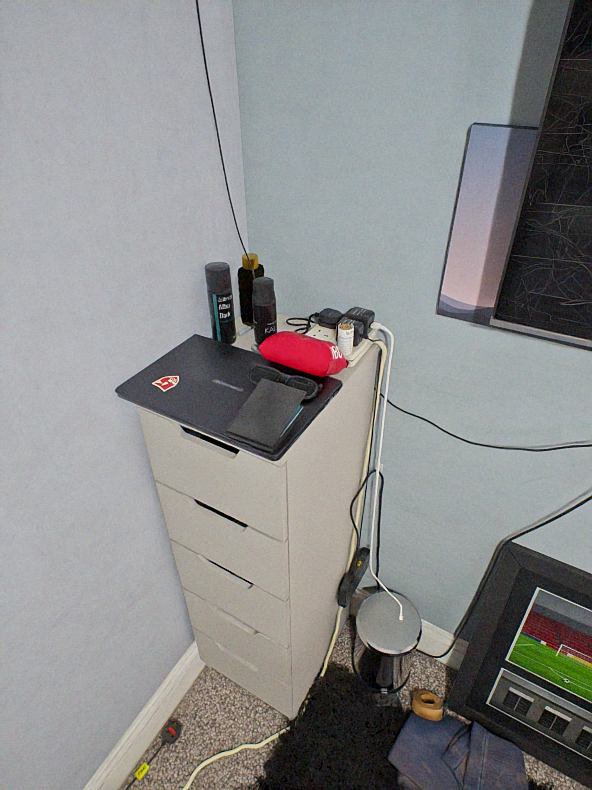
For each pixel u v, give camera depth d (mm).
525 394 1012
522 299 803
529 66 735
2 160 642
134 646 1265
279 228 1102
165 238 932
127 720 1346
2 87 617
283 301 1205
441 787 1345
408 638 1426
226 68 938
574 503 1088
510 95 765
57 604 976
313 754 1411
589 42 585
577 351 915
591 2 564
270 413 825
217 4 873
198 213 990
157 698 1435
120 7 719
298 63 898
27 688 974
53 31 649
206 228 1024
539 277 770
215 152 980
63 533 933
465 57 769
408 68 815
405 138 873
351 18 819
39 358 776
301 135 965
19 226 687
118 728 1318
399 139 879
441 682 1592
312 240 1075
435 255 956
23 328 738
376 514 1446
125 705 1313
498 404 1055
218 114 956
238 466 893
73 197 744
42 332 767
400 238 973
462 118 813
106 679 1200
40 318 757
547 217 715
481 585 1378
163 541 1235
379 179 934
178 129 881
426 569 1462
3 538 819
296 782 1363
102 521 1017
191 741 1467
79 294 805
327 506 1129
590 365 917
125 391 919
